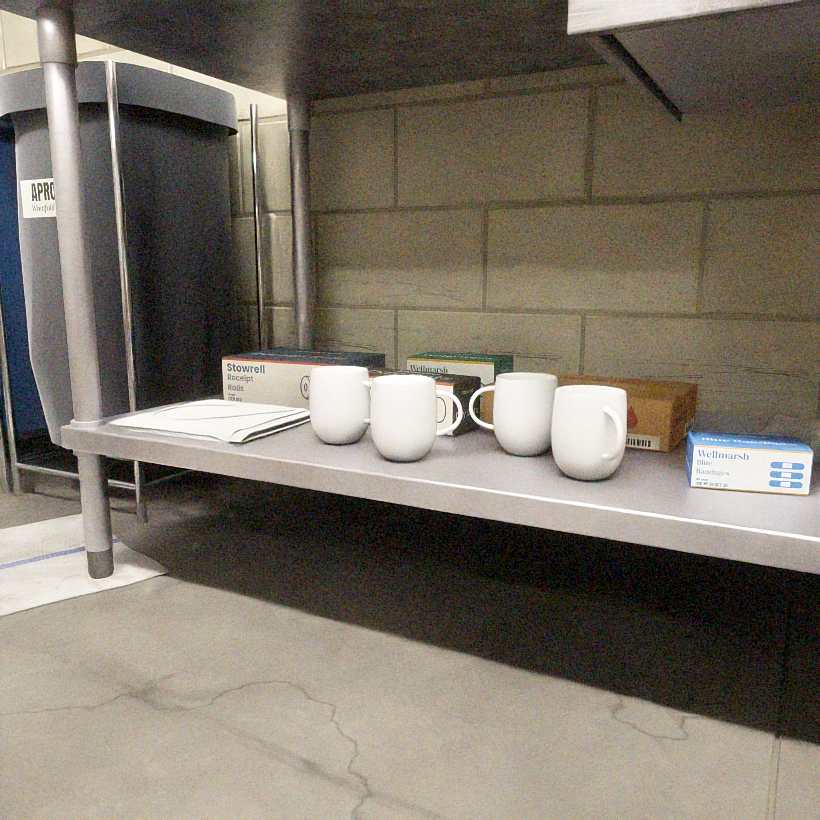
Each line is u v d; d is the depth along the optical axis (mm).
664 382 1124
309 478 929
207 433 1047
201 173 1525
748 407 1298
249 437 1042
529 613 1076
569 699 860
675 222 1302
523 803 692
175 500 1600
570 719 822
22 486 1701
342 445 1019
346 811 681
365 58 1258
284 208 1682
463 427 1083
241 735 792
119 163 1326
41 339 1518
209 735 792
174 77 1422
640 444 995
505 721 818
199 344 1559
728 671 921
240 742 780
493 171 1440
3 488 1644
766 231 1238
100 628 1028
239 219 1748
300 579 1192
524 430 934
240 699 858
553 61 1273
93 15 1049
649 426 985
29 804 689
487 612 1079
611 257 1363
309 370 1246
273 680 898
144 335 1453
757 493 803
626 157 1321
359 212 1597
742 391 1298
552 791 708
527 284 1446
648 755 761
